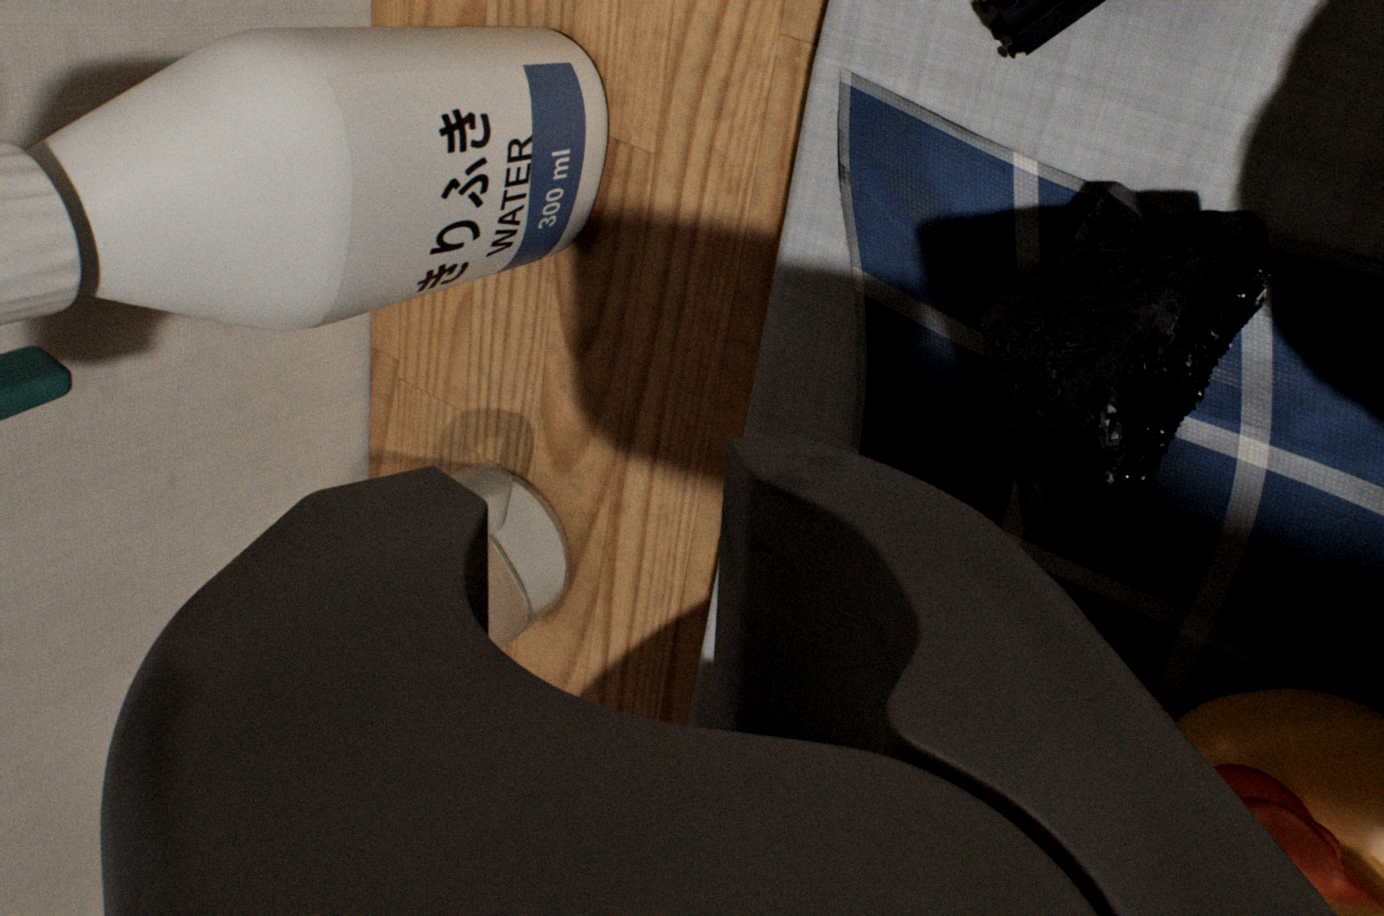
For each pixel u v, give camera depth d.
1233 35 0.182
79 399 0.299
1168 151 0.193
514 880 0.057
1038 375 0.140
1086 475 0.138
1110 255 0.158
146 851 0.057
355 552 0.095
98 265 0.193
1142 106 0.193
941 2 0.207
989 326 0.146
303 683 0.072
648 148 0.296
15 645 0.310
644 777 0.065
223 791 0.061
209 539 0.358
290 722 0.067
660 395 0.322
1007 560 0.097
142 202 0.194
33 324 0.280
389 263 0.243
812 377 0.250
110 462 0.315
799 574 0.114
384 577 0.088
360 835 0.059
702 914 0.055
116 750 0.066
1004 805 0.066
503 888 0.056
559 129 0.277
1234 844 0.064
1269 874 0.062
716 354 0.306
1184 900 0.059
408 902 0.055
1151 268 0.150
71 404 0.298
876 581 0.098
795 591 0.115
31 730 0.325
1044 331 0.141
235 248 0.210
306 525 0.105
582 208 0.303
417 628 0.079
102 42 0.270
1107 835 0.064
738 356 0.302
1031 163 0.206
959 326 0.225
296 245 0.220
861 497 0.112
